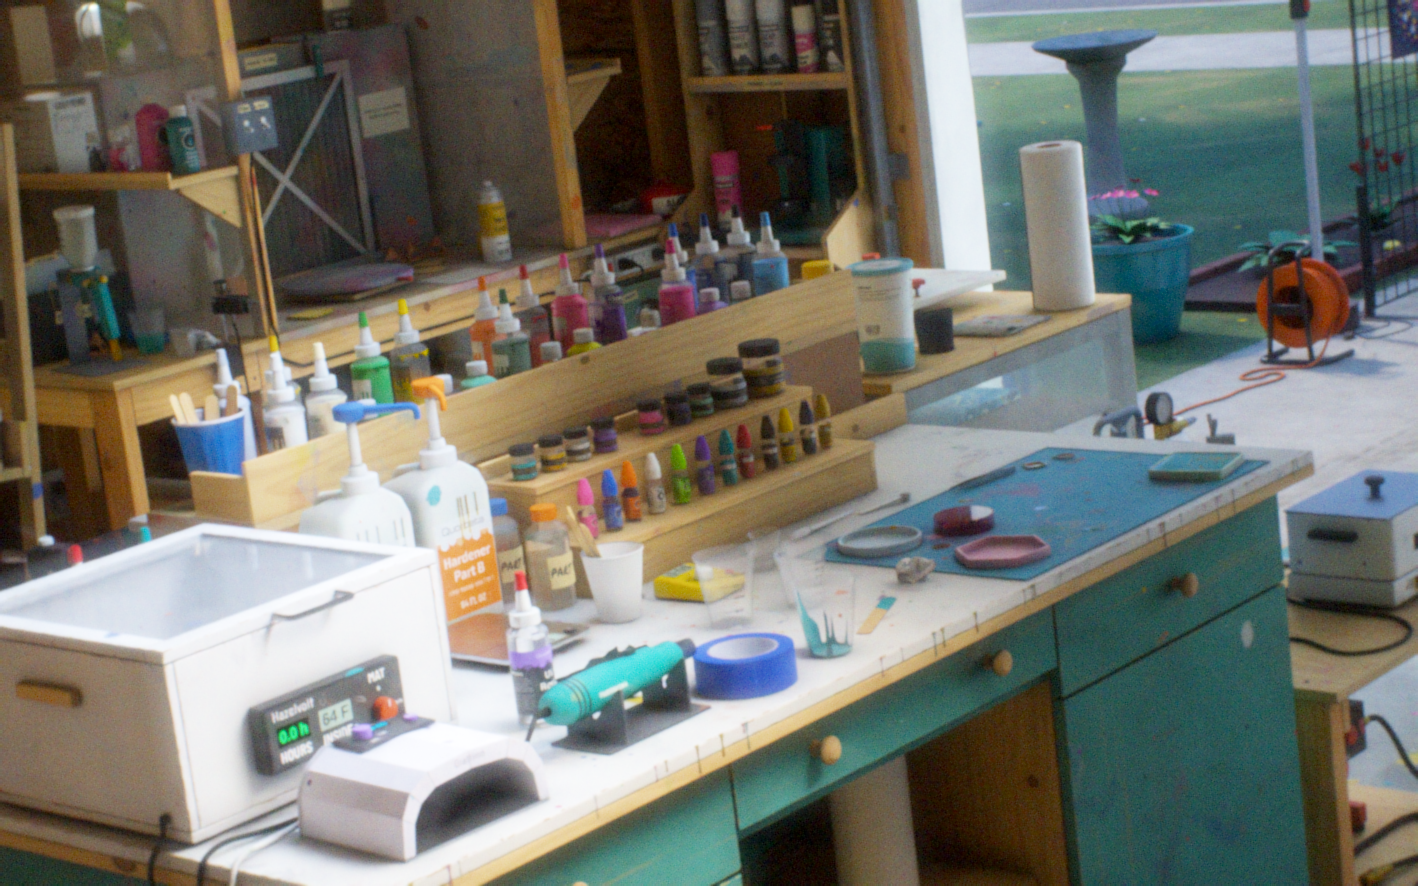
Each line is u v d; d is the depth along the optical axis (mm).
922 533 4010
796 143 7061
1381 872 4670
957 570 3810
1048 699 3877
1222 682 4153
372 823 3027
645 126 7739
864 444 4260
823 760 3462
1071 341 5115
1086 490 4130
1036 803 3932
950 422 5199
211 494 3821
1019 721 3917
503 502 3900
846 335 4652
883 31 6987
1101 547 3842
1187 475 4119
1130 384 5254
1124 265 9295
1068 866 3928
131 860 3162
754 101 7286
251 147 6237
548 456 3976
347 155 7109
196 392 6241
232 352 6270
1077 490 4136
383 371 4109
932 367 4829
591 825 3134
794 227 7113
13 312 5667
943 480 4290
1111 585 3933
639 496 3973
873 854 3841
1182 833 4096
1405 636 4550
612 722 3279
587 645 3683
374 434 3923
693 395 4280
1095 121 11768
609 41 7750
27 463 5648
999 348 4952
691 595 3813
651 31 7485
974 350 4923
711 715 3352
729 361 4243
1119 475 4191
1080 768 3901
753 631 3657
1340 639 4594
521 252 7106
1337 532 4710
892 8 6954
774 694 3400
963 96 7087
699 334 4393
